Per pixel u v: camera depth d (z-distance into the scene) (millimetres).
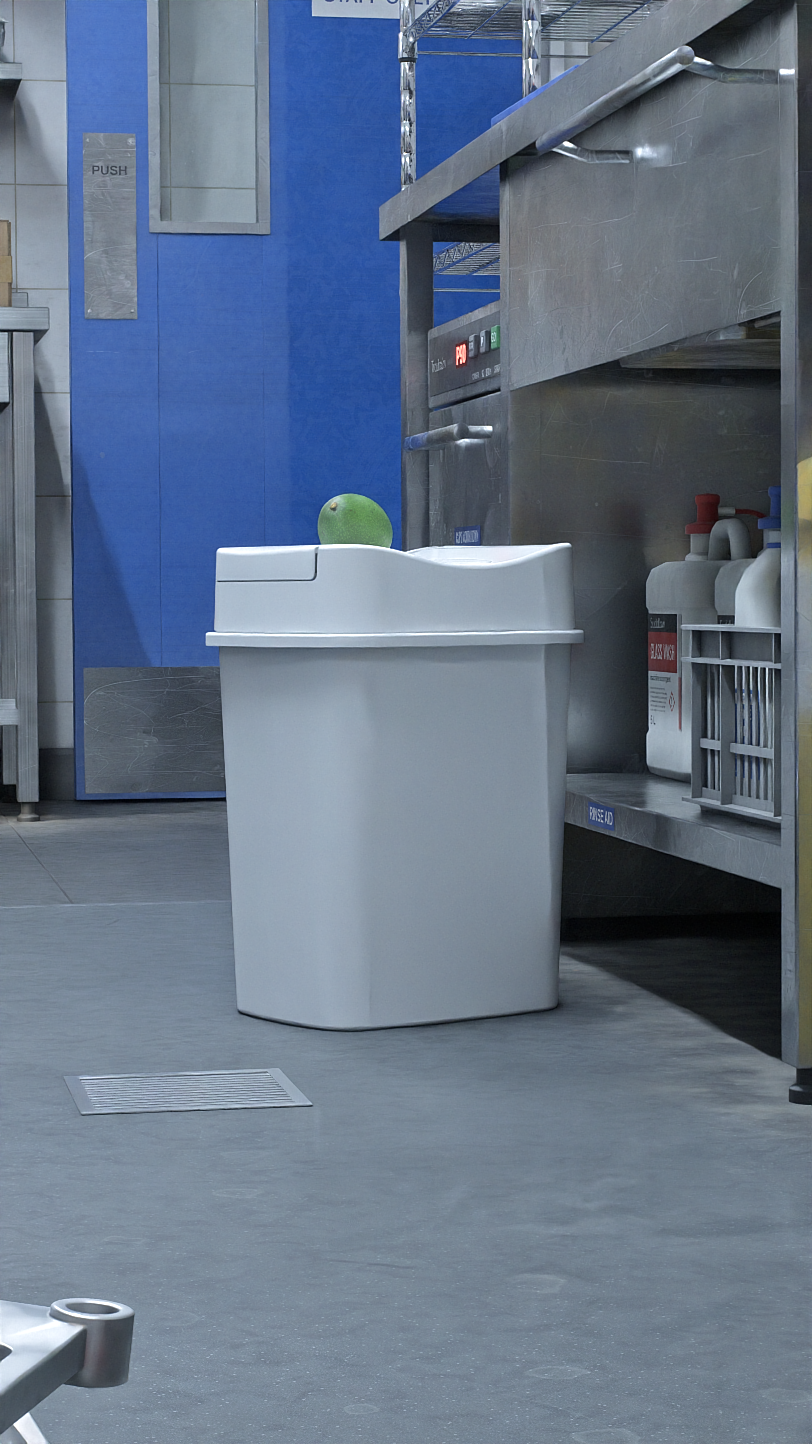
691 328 2602
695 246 2587
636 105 2767
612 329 2863
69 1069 2549
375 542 2861
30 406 5294
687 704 3144
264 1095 2399
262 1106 2351
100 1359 748
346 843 2740
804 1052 2344
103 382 5732
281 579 2755
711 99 2534
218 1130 2256
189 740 5790
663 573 3222
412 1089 2435
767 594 2702
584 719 3422
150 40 5718
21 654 5310
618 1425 1454
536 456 3308
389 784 2749
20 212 5833
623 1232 1889
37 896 4016
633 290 2787
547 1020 2819
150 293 5741
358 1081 2477
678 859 3450
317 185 5793
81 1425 1460
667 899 3449
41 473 5862
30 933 3567
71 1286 1752
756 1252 1830
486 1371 1556
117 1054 2630
